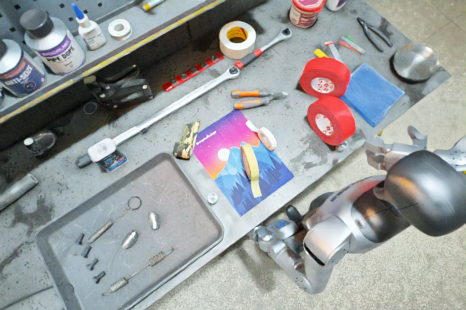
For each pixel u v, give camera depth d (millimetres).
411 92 969
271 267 1612
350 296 1559
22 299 747
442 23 2220
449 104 1971
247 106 925
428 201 430
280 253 818
